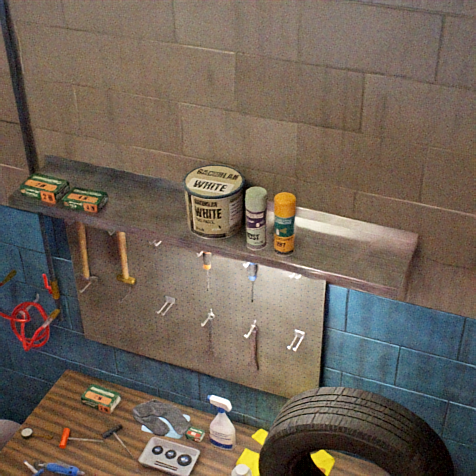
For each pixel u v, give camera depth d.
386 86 2.319
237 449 3.326
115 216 2.731
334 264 2.495
